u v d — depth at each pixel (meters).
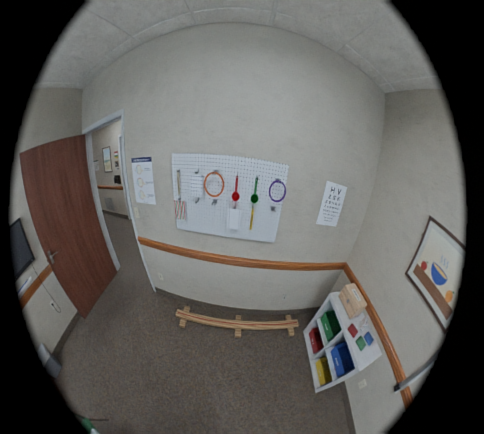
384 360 0.352
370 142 0.772
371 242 0.916
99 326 0.884
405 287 0.409
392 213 0.662
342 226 1.115
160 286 1.640
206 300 1.634
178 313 1.459
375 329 0.600
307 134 0.856
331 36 0.411
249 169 0.972
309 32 0.477
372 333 0.605
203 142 0.936
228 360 1.142
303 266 1.277
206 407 0.683
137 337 1.063
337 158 0.889
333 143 0.850
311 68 0.650
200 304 1.669
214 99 0.813
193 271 1.435
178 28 0.542
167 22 0.441
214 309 1.687
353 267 1.142
